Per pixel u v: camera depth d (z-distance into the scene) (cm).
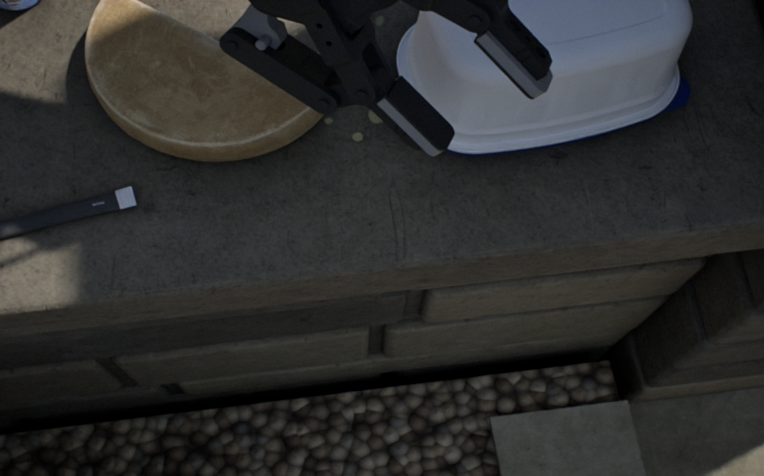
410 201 60.3
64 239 59.2
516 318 87.3
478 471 100.3
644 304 88.1
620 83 56.5
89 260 58.8
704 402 112.6
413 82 60.3
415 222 59.8
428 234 59.6
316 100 48.9
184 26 60.2
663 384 100.8
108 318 61.4
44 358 81.0
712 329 82.0
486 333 91.0
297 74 48.3
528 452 99.9
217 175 60.6
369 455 100.6
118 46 59.9
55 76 62.5
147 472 99.8
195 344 82.9
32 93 62.1
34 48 63.1
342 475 100.0
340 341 87.6
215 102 58.7
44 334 72.3
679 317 88.7
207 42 59.8
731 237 61.8
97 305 58.6
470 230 59.7
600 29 54.0
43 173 60.5
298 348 88.1
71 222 59.5
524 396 102.8
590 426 100.8
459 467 100.4
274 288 59.8
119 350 81.6
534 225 59.9
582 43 53.7
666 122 62.2
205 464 100.1
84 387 92.1
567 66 53.7
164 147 59.1
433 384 103.0
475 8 43.9
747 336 81.5
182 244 59.2
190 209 59.9
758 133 62.0
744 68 63.5
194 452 100.5
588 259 62.4
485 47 45.0
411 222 59.8
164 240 59.2
